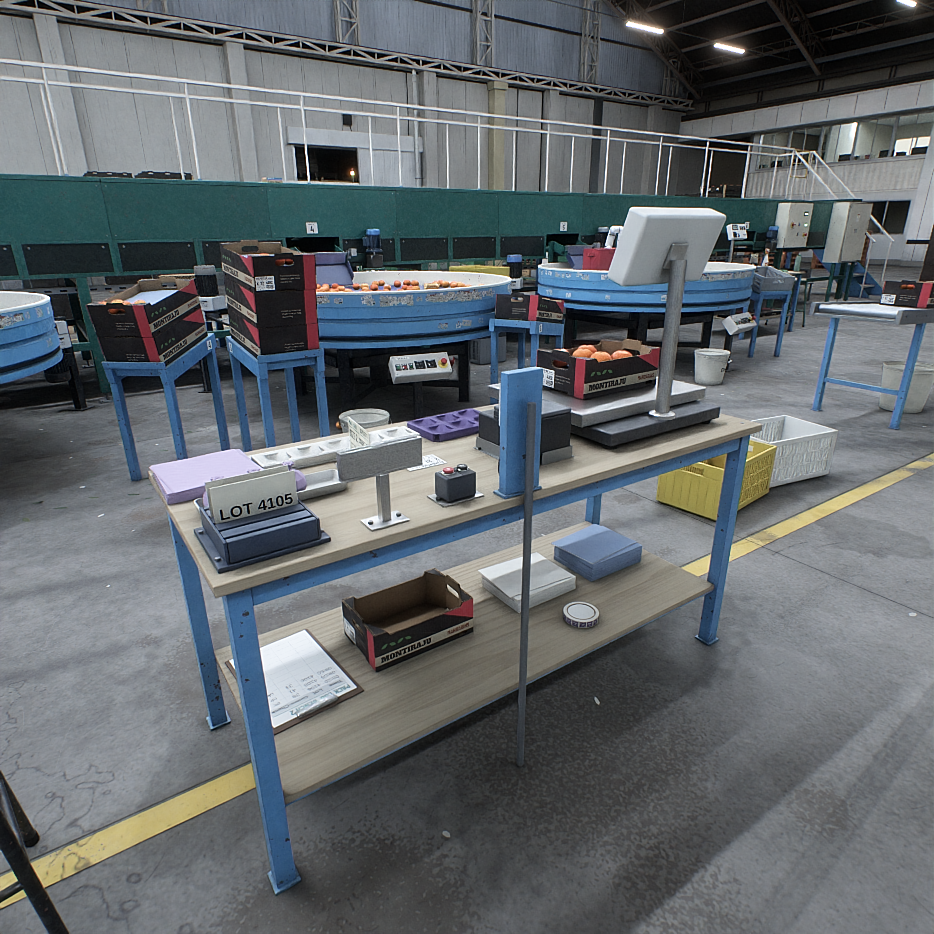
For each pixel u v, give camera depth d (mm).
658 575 1978
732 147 27256
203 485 1288
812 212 9663
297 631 1717
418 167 20359
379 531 1137
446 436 1624
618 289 5406
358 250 5750
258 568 1016
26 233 4357
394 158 20021
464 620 1673
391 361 3848
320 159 21302
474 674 1544
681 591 1889
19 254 4370
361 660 1598
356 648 1645
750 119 24220
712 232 1533
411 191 5864
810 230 9780
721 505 1843
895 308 4082
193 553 1072
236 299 3044
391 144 19769
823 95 21983
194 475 1342
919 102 19745
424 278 5599
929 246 11526
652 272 1502
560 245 6835
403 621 1748
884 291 4294
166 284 5017
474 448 1566
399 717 1409
